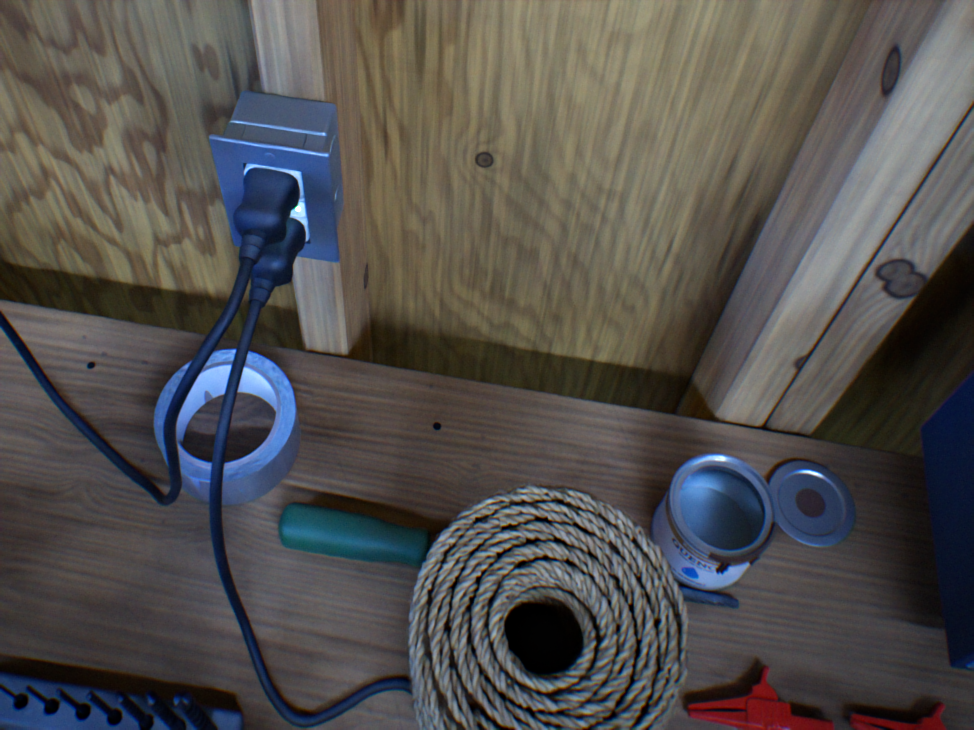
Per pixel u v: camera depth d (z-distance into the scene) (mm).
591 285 886
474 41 683
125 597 742
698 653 724
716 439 821
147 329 875
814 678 715
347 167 736
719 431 825
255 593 745
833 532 771
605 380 1013
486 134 755
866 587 753
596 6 640
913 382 914
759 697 695
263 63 598
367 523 750
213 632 728
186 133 820
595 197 790
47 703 668
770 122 692
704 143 720
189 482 760
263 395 830
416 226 864
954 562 693
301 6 557
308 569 755
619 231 818
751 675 715
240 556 760
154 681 708
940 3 490
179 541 767
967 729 697
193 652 720
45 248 1008
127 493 788
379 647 723
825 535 769
